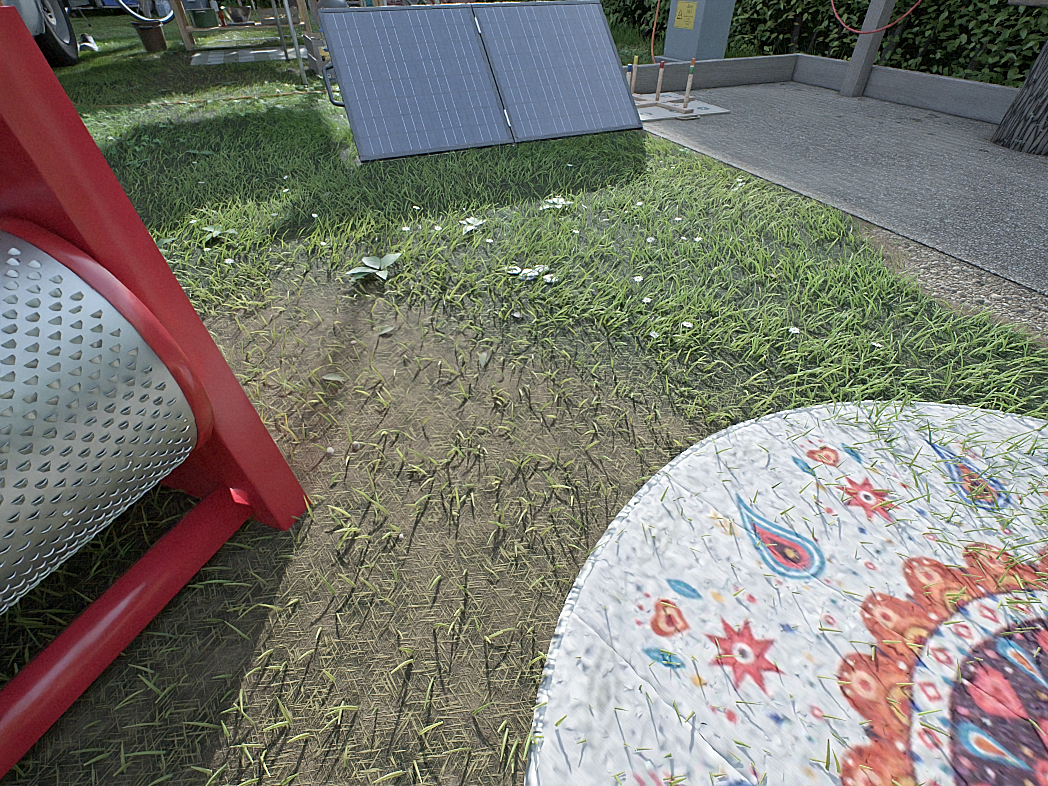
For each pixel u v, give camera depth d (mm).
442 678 437
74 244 360
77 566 520
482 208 1283
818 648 447
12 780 381
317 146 1741
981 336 832
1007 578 495
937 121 1968
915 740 392
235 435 479
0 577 310
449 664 445
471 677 437
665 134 1821
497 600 490
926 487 572
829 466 610
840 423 661
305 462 628
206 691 429
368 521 561
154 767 388
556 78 1809
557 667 437
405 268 1013
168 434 393
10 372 301
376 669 442
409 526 556
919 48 2582
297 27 5221
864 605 475
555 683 426
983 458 617
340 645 458
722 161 1570
